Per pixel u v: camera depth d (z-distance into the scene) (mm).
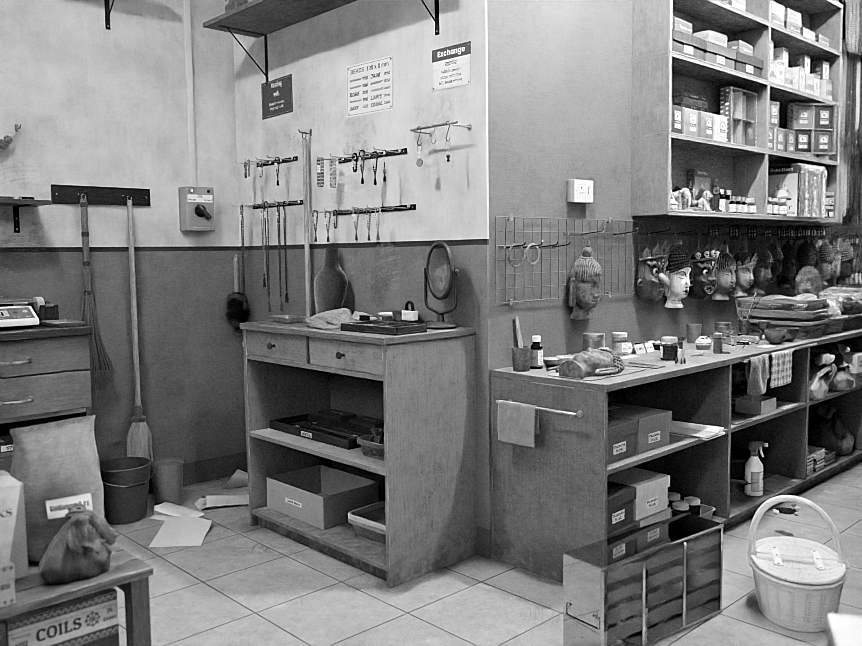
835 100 4575
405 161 3160
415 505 2779
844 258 4994
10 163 3356
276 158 3656
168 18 3793
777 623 2411
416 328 2764
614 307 3443
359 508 3064
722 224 4064
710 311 4023
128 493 3392
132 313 3655
